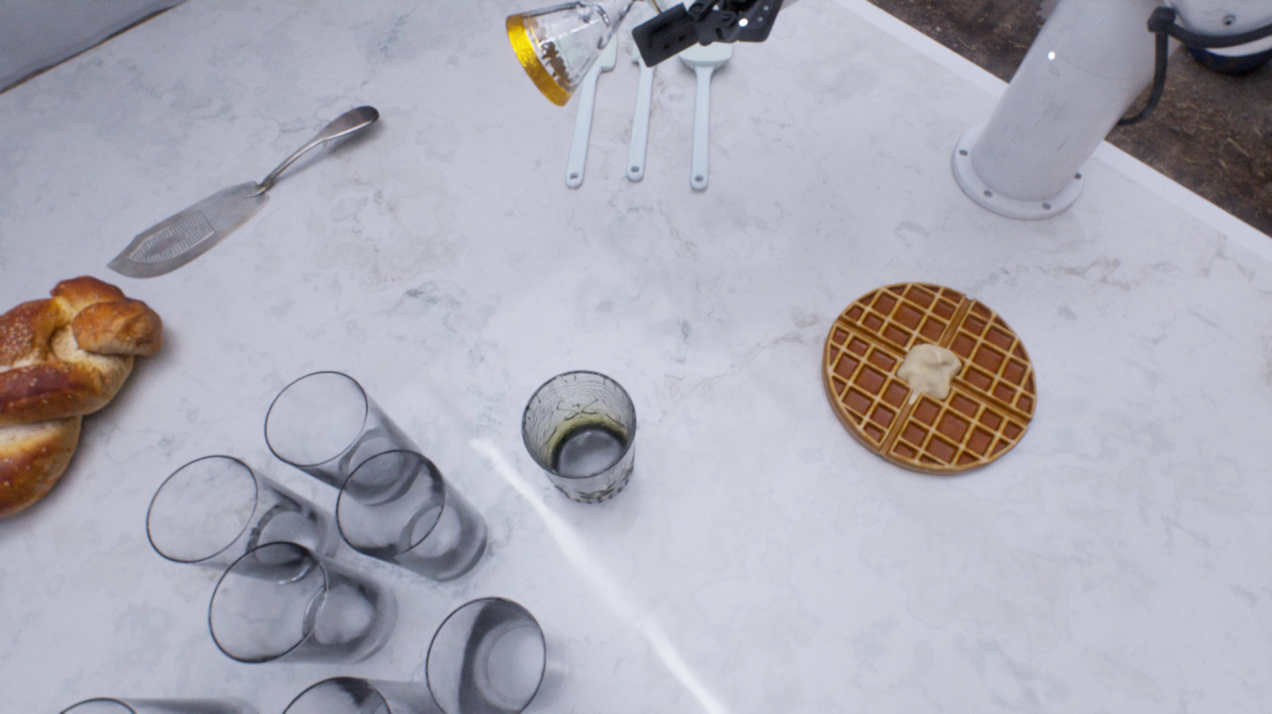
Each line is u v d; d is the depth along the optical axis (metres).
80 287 0.570
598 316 0.607
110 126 0.723
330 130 0.683
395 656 0.484
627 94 0.730
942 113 0.709
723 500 0.530
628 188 0.672
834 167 0.679
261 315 0.614
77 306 0.562
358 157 0.697
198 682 0.479
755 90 0.729
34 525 0.531
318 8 0.803
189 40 0.782
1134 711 0.460
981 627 0.485
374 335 0.602
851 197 0.662
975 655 0.477
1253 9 0.384
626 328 0.601
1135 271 0.618
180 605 0.502
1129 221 0.643
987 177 0.646
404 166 0.690
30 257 0.648
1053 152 0.586
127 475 0.548
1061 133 0.567
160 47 0.778
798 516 0.523
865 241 0.638
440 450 0.553
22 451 0.511
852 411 0.543
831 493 0.531
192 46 0.777
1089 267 0.621
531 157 0.693
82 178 0.691
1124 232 0.637
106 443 0.561
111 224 0.664
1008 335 0.574
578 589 0.502
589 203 0.664
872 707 0.464
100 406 0.550
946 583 0.499
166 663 0.485
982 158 0.645
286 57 0.766
